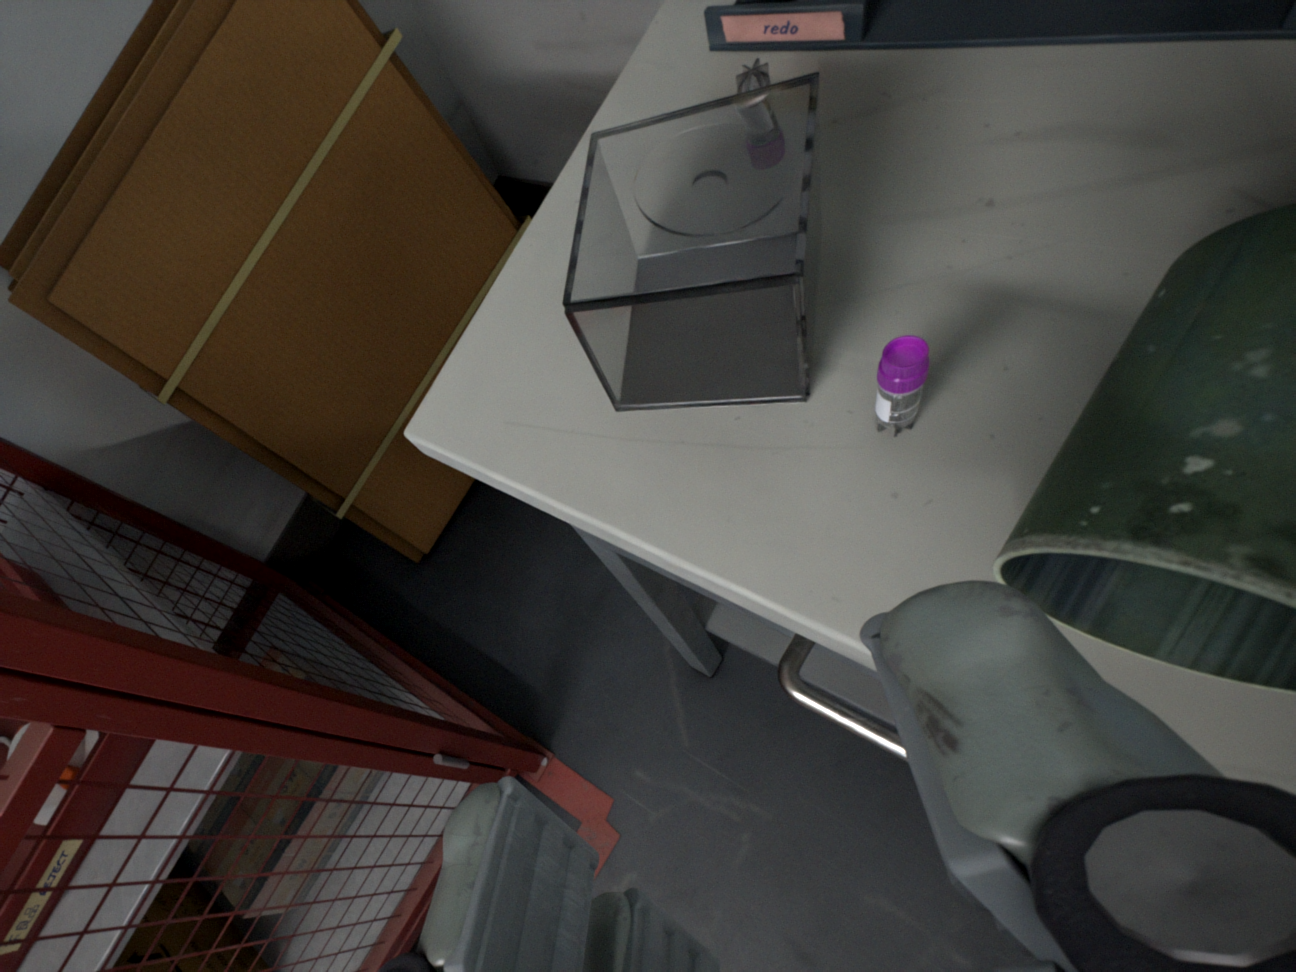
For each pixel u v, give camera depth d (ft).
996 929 2.390
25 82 2.404
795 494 0.874
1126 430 0.581
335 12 2.687
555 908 0.308
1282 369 0.523
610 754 3.196
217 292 2.822
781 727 2.890
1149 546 0.529
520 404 1.123
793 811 2.778
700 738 3.030
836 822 2.697
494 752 2.859
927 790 0.178
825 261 0.947
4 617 1.158
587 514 1.006
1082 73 0.863
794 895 2.691
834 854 2.669
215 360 2.917
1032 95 0.883
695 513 0.929
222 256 2.782
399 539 3.861
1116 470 0.570
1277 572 0.489
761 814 2.829
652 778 3.075
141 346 2.736
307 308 3.059
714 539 0.906
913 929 2.492
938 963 2.433
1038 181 0.849
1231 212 0.749
